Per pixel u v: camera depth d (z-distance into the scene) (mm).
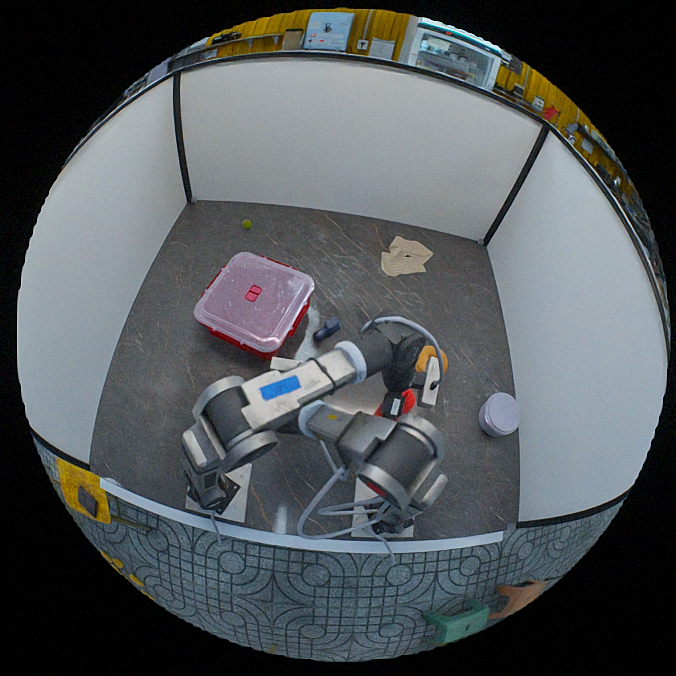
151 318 836
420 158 908
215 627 871
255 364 818
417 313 963
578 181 585
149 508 588
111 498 958
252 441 332
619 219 441
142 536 1110
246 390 355
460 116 745
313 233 1071
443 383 861
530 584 1097
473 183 956
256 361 822
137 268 840
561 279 704
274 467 699
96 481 863
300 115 805
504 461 766
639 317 399
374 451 378
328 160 951
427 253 1076
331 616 1068
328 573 1205
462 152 859
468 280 1065
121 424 674
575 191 609
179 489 630
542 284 795
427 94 700
